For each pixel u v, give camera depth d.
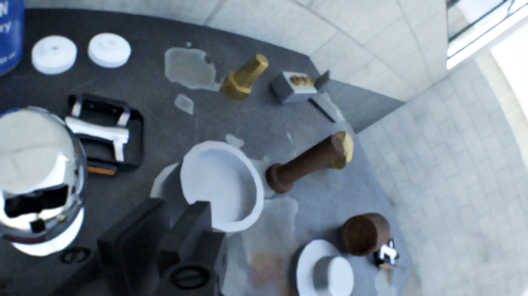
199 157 0.213
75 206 0.079
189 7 0.376
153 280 0.075
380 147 2.842
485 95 1.875
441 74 1.907
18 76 0.173
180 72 0.334
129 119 0.250
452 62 1.800
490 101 1.845
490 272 1.928
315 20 0.559
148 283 0.071
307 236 0.348
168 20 0.370
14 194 0.054
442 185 2.363
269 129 0.405
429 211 2.495
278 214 0.332
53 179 0.066
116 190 0.210
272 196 0.340
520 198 1.683
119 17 0.301
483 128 1.951
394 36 0.802
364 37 0.736
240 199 0.221
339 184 0.472
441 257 2.400
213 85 0.367
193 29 0.402
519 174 1.685
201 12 0.400
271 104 0.444
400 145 2.665
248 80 0.362
